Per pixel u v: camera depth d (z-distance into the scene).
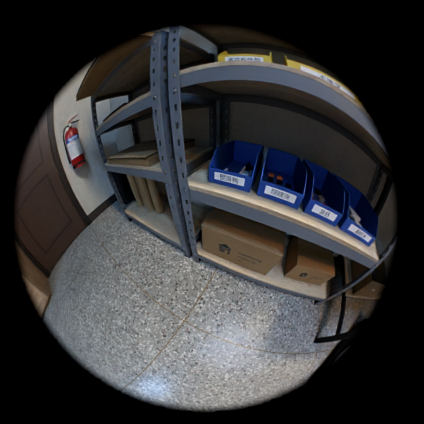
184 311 0.525
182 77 0.155
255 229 0.506
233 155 0.506
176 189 0.440
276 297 0.539
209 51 0.192
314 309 0.409
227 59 0.108
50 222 0.497
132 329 0.406
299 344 0.274
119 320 0.427
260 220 0.325
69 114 0.288
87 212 0.934
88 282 0.552
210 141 0.578
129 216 0.926
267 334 0.390
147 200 0.832
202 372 0.255
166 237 0.744
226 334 0.426
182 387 0.158
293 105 0.264
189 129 0.591
